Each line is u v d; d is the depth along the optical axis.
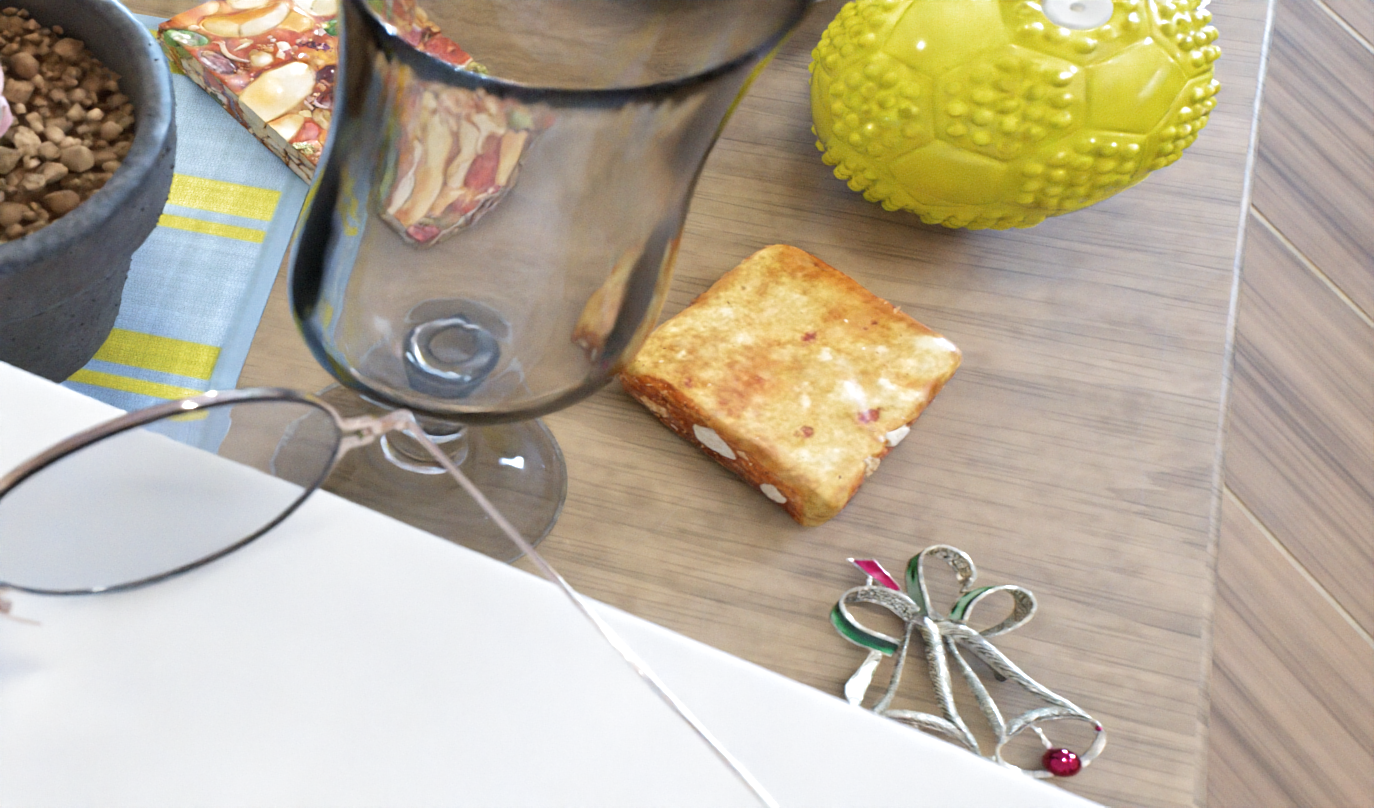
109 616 0.253
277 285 0.411
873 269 0.411
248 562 0.257
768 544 0.376
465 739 0.244
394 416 0.241
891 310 0.386
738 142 0.431
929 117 0.372
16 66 0.351
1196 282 0.408
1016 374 0.396
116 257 0.335
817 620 0.367
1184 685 0.360
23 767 0.242
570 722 0.245
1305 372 1.240
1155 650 0.364
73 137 0.348
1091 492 0.382
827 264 0.394
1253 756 1.105
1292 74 1.371
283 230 0.416
